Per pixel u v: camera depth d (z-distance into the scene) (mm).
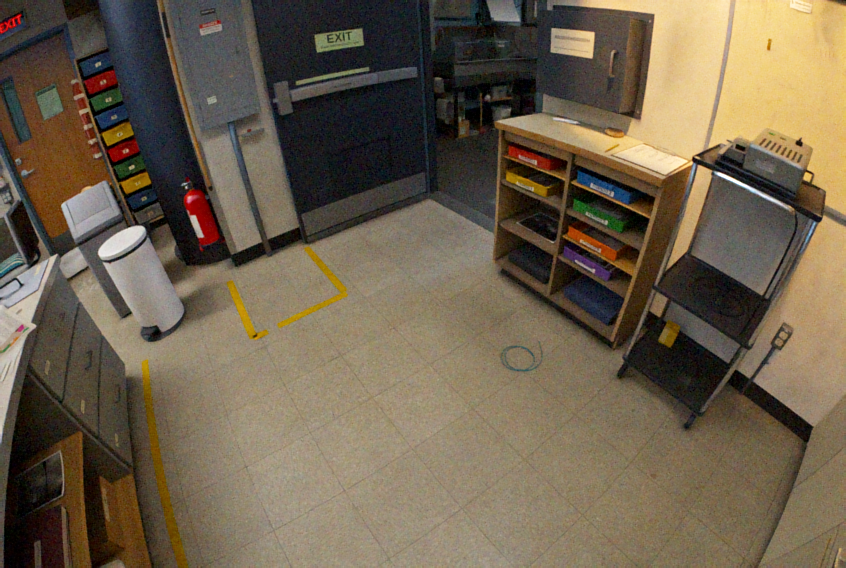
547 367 1663
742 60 895
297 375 1702
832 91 675
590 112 1564
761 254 1153
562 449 1348
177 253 2662
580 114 1614
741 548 910
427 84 2516
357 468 1342
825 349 1001
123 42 1458
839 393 971
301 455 1385
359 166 2530
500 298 2045
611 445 1333
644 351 1550
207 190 2073
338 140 2328
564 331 1827
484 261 2317
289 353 1811
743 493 1066
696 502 1090
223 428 1476
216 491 1249
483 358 1731
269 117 2071
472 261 2323
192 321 2030
